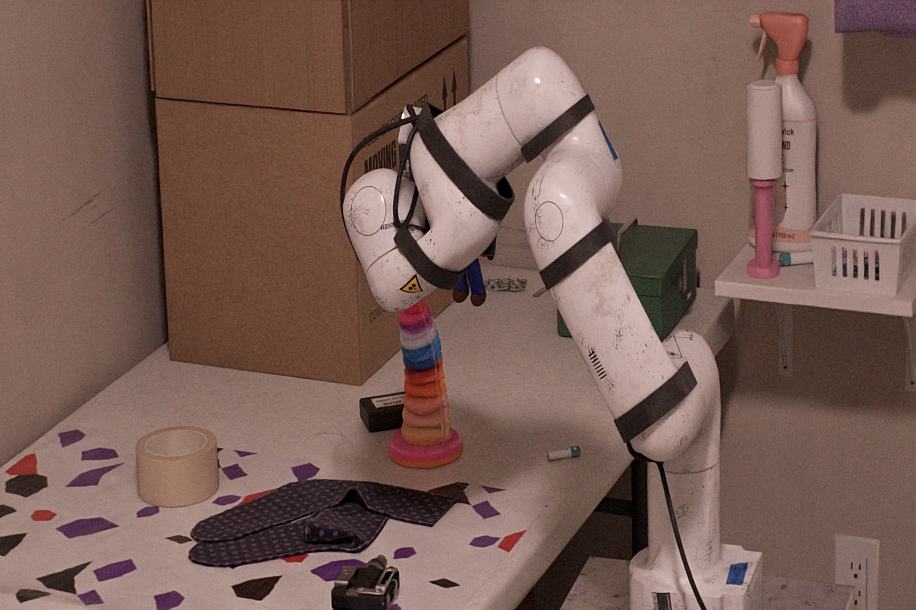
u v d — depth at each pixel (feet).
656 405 8.392
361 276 11.174
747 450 12.522
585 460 10.394
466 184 8.767
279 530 9.864
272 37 11.023
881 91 11.838
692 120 12.258
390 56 11.279
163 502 10.128
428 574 9.478
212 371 11.495
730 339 12.429
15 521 10.079
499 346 11.627
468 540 9.733
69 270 11.172
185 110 11.307
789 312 12.256
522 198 12.726
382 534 9.818
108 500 10.226
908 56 11.748
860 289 11.388
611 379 8.430
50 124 10.948
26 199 10.806
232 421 10.941
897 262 11.275
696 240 12.020
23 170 10.770
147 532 9.929
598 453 10.454
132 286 11.702
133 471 10.484
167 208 11.461
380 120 11.258
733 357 12.443
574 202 8.376
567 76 8.690
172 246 11.495
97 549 9.801
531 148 8.696
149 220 11.811
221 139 11.263
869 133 11.907
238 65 11.125
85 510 10.146
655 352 8.395
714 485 8.827
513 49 12.566
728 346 12.441
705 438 8.776
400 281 8.906
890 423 12.182
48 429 11.092
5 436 10.771
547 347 11.588
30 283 10.879
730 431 12.537
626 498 12.857
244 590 9.422
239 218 11.315
